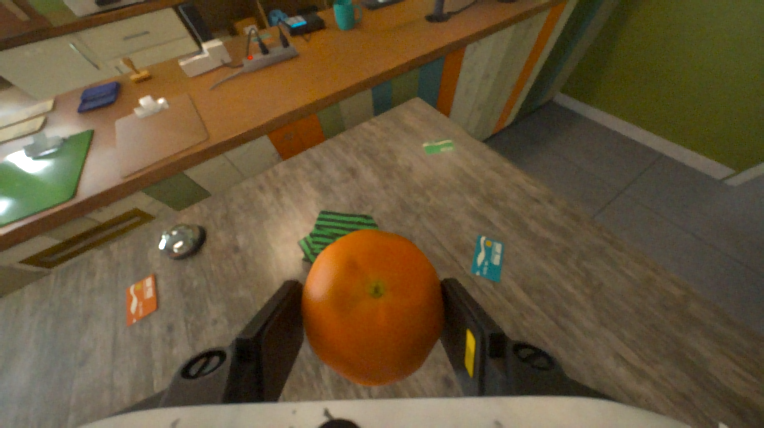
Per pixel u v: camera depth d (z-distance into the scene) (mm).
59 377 381
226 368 54
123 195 560
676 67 1355
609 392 319
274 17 1984
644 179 1475
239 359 62
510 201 504
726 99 1267
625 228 1302
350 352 73
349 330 74
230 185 744
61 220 523
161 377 370
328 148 648
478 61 1029
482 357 65
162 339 401
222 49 822
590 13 1299
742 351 332
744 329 346
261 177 604
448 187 539
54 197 525
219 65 847
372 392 339
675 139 1506
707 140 1396
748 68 1167
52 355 401
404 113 712
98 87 805
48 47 1373
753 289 1085
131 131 652
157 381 367
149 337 405
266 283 443
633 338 351
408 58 775
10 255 537
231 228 521
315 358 368
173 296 443
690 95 1364
